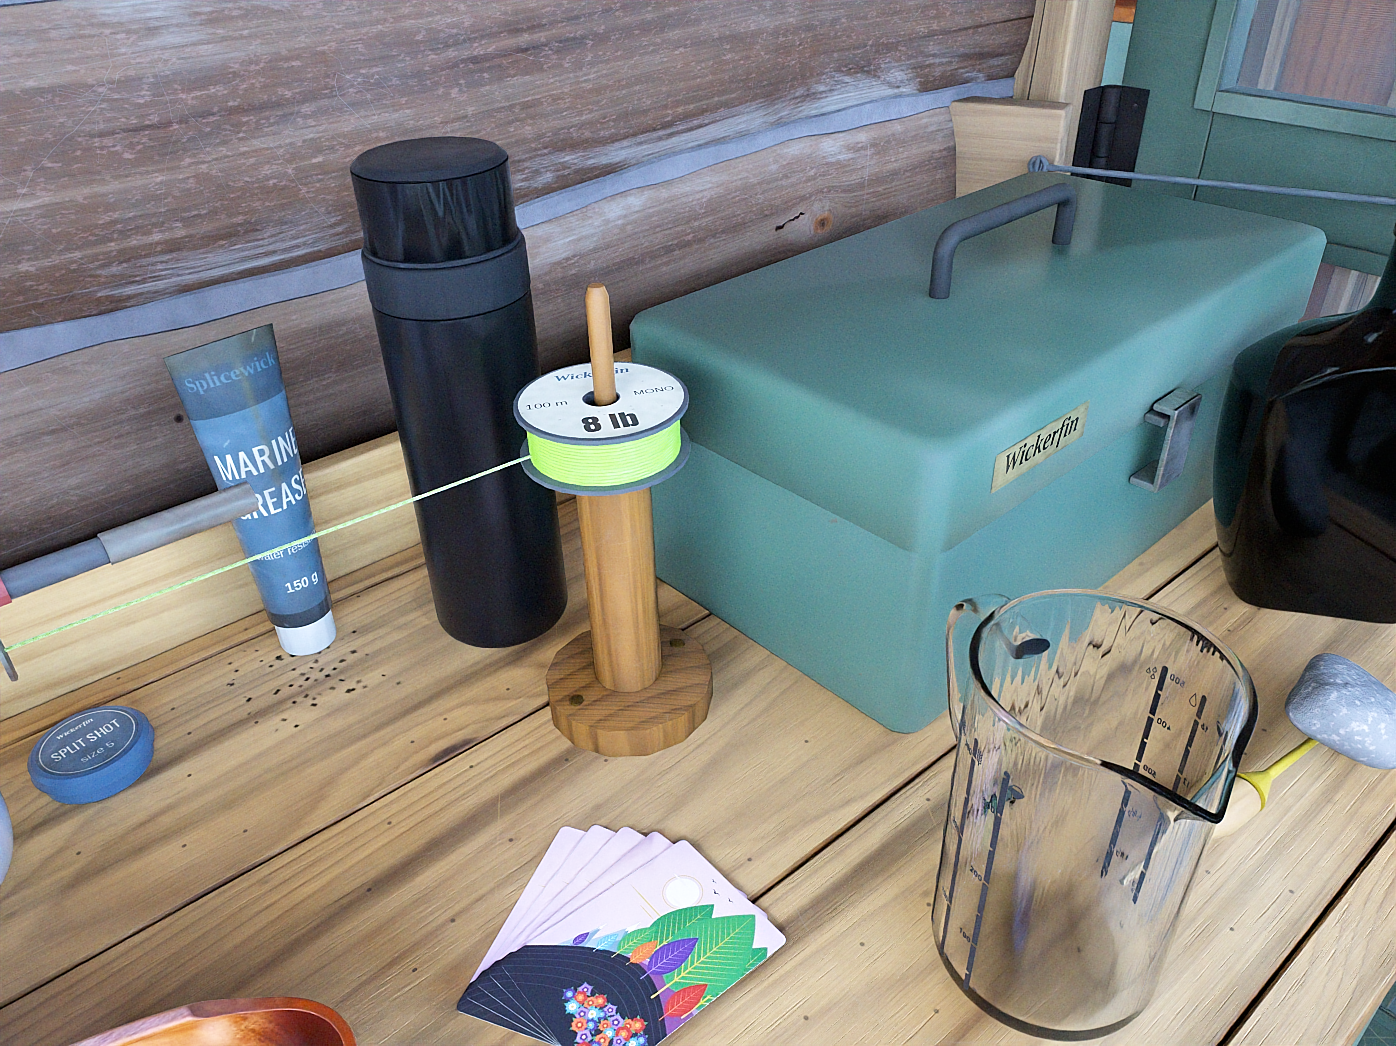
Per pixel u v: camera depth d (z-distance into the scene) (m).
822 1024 0.366
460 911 0.409
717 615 0.552
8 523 0.499
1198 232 0.585
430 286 0.427
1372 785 0.449
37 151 0.447
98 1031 0.371
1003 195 0.653
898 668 0.457
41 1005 0.380
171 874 0.427
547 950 0.391
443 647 0.543
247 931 0.404
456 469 0.475
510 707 0.504
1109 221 0.605
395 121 0.543
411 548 0.620
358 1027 0.370
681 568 0.559
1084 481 0.491
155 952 0.397
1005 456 0.421
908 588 0.433
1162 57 0.847
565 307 0.661
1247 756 0.465
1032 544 0.479
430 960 0.391
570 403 0.412
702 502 0.520
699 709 0.485
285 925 0.406
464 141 0.447
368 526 0.593
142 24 0.459
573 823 0.444
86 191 0.464
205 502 0.326
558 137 0.611
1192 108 0.843
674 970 0.383
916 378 0.440
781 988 0.378
